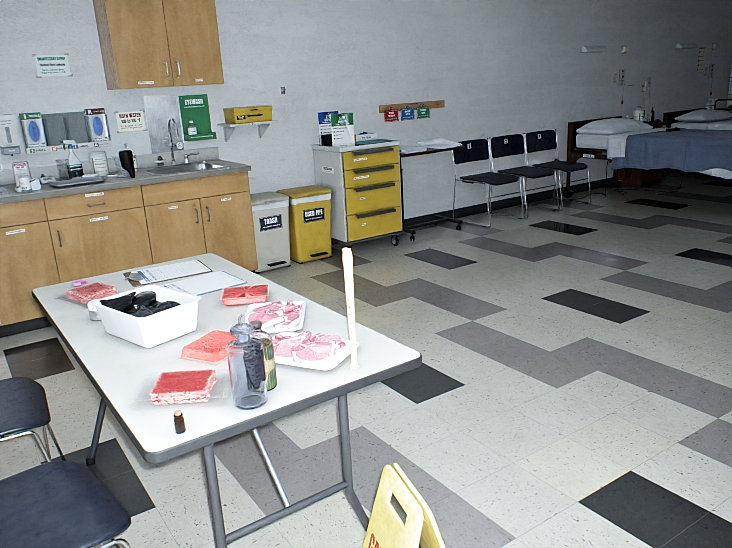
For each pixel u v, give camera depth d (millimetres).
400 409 2964
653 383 3074
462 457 2569
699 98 8806
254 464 2600
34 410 2218
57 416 3075
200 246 4649
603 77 7606
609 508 2228
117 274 2678
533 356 3433
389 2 5771
